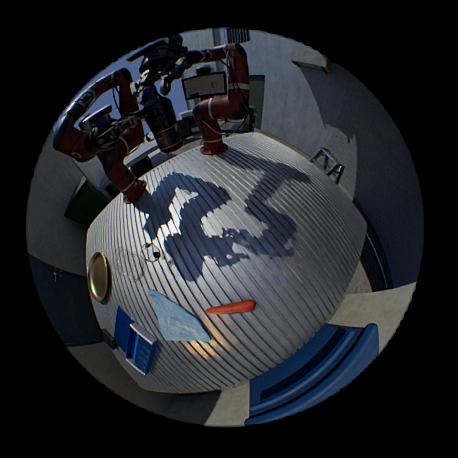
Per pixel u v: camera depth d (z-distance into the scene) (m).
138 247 0.413
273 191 0.500
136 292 0.327
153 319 0.283
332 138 1.208
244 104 0.320
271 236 0.406
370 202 1.062
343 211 0.434
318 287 0.301
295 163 0.610
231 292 0.332
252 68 0.863
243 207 0.466
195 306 0.314
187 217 0.463
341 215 0.425
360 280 0.807
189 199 0.503
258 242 0.412
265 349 0.224
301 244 0.382
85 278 0.658
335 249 0.354
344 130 0.810
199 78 0.219
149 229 0.449
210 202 0.487
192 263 0.380
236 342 0.249
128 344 0.182
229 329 0.280
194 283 0.349
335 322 0.593
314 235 0.398
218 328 0.286
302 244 0.382
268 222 0.431
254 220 0.438
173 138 0.168
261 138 0.786
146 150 1.052
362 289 0.723
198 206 0.496
